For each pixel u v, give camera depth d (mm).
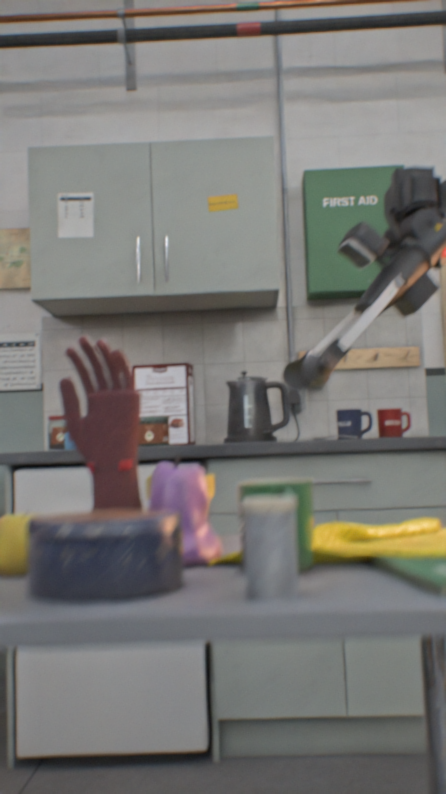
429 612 664
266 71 3129
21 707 2395
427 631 663
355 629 665
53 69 3157
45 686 2397
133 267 2763
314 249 2925
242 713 2387
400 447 2400
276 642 2399
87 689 2392
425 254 1083
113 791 2224
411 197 1095
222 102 3125
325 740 2432
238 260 2752
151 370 2823
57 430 2705
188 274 2754
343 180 2940
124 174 2788
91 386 1282
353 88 3112
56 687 2396
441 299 3032
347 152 3094
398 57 3115
